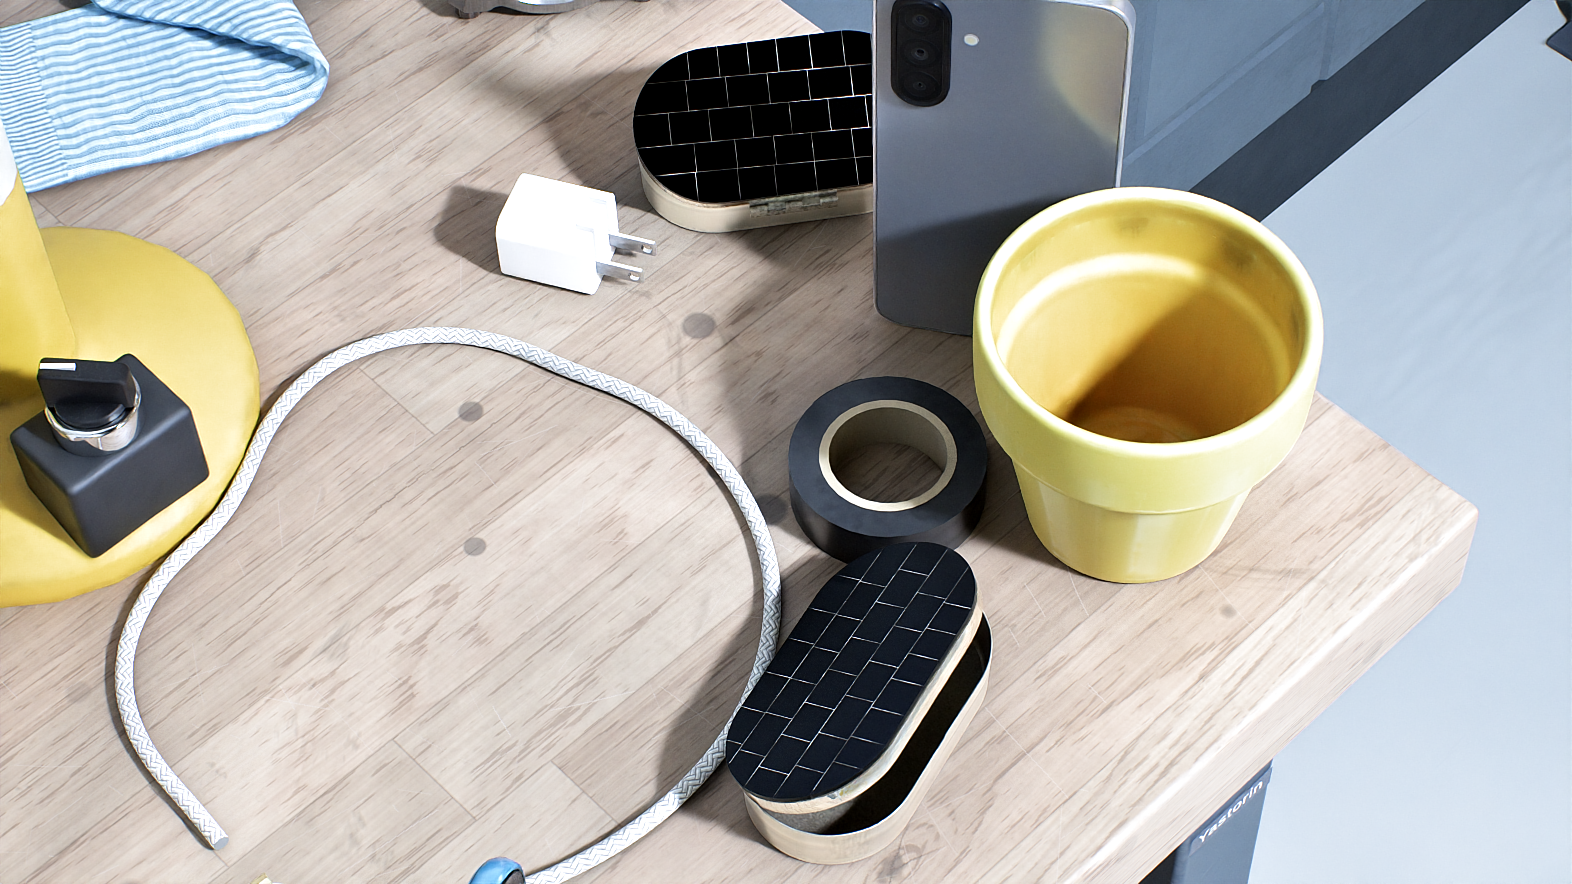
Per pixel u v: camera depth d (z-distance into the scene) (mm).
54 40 1109
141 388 955
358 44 1111
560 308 1034
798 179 1034
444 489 990
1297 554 967
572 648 952
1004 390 889
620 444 999
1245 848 1143
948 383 1011
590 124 1084
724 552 973
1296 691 946
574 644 953
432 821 917
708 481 990
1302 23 2078
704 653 950
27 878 909
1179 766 922
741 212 1044
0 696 947
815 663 913
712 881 902
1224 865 1136
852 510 958
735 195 1032
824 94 1041
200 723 939
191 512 976
